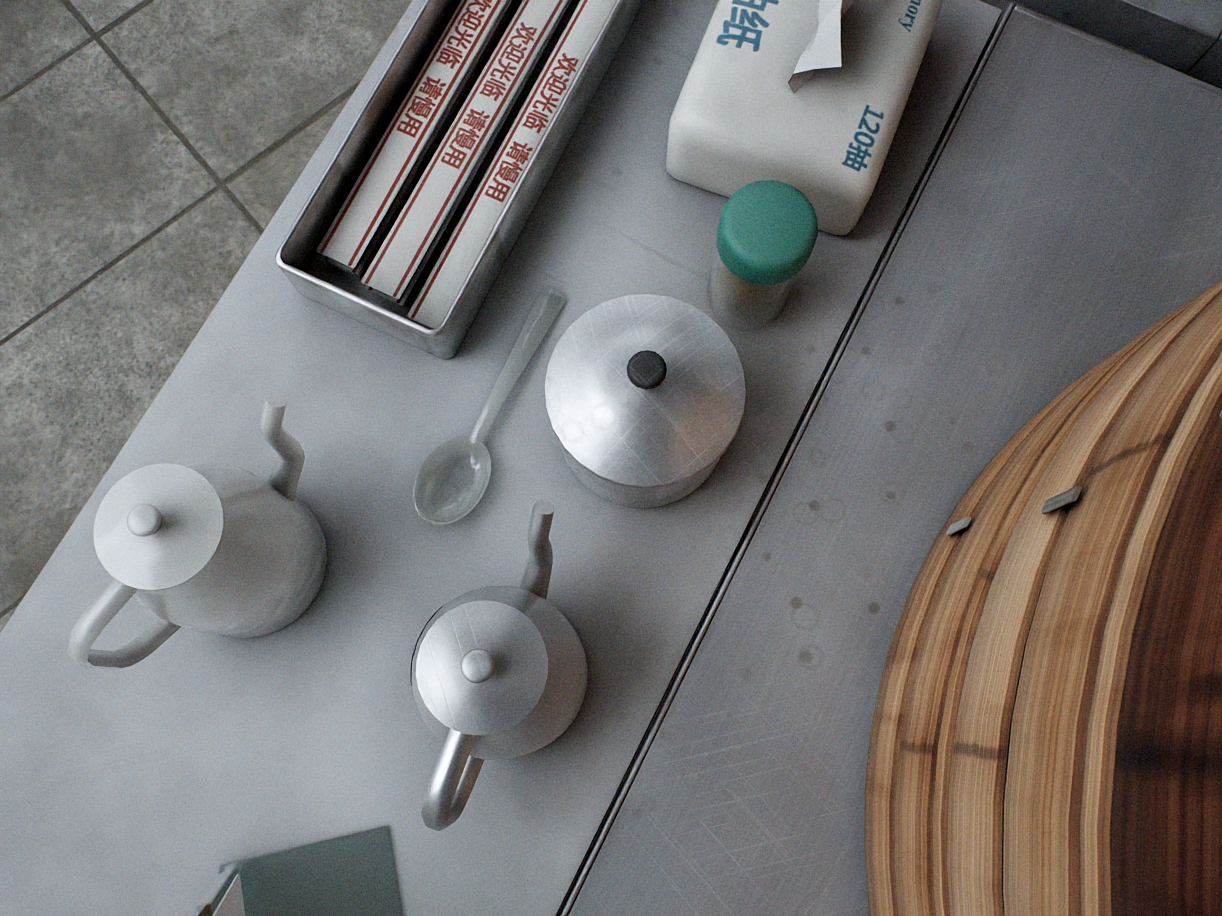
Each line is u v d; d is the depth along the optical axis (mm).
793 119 463
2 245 1346
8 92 1401
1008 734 295
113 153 1377
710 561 473
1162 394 287
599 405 415
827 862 440
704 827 444
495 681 359
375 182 499
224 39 1417
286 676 462
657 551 474
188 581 378
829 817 444
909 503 477
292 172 1369
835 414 487
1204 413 253
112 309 1325
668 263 508
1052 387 490
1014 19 537
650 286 505
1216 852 186
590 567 473
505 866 442
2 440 1284
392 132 505
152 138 1382
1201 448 241
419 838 445
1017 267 505
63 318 1322
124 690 461
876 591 467
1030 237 508
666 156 510
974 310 499
